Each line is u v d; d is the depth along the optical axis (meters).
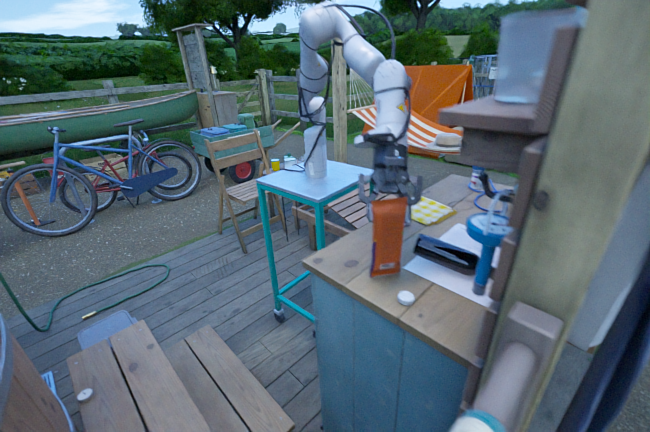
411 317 0.598
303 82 1.052
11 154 4.152
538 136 0.385
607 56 0.253
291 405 1.334
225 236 2.670
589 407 0.443
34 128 3.599
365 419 0.857
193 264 2.313
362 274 0.723
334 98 3.100
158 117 4.580
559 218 0.317
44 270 2.335
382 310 0.623
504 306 0.395
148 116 4.455
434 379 0.601
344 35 0.799
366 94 5.840
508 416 0.272
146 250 2.528
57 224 3.032
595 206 0.293
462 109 0.429
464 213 0.976
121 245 2.617
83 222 2.854
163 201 3.437
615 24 0.244
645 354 0.370
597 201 0.290
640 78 0.244
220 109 5.047
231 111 5.189
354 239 0.864
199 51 4.614
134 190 3.089
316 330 0.888
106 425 0.885
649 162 0.606
